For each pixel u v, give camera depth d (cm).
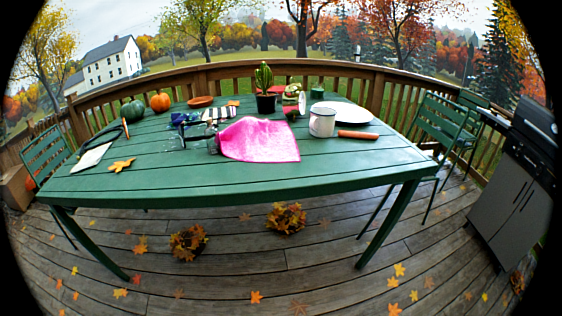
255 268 90.5
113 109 112.3
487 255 65.7
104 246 86.5
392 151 50.9
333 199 135.0
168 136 61.1
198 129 65.0
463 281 59.9
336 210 125.6
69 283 50.6
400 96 145.7
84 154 51.9
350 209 125.6
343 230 110.7
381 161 46.3
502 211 56.4
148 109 97.3
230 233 110.2
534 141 31.6
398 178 43.2
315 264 92.0
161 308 63.3
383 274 81.2
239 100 96.8
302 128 63.9
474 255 71.1
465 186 133.4
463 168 148.6
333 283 81.3
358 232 108.3
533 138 32.3
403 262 84.8
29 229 62.1
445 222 102.7
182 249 92.0
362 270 85.6
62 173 39.9
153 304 64.0
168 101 87.0
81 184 36.2
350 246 100.1
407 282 73.4
